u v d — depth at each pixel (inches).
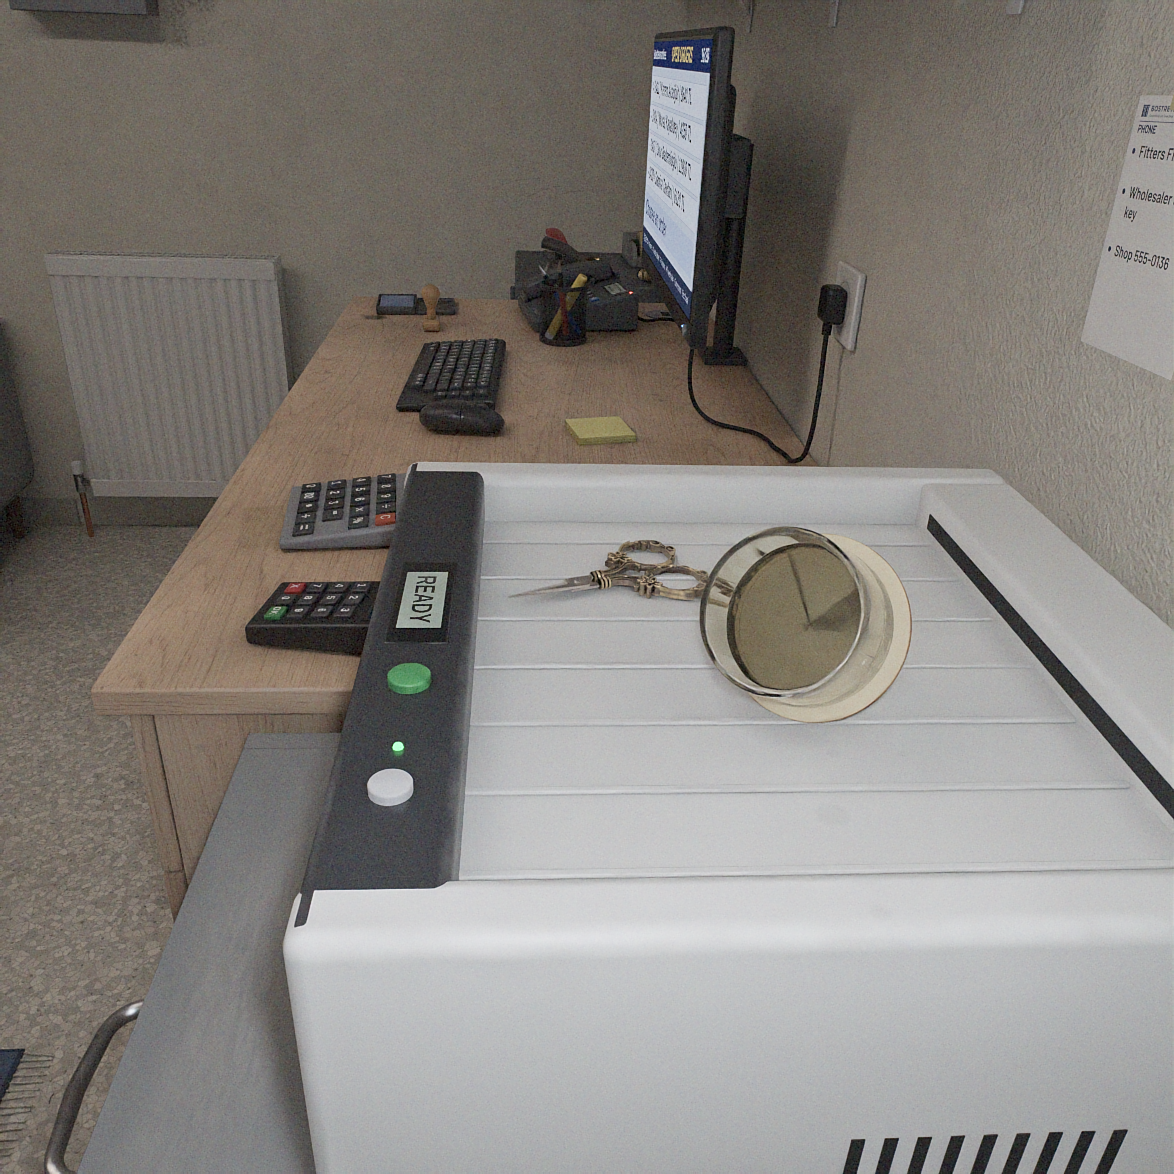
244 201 94.09
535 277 75.16
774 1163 14.10
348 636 32.15
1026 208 29.60
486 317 74.06
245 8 86.84
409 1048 12.53
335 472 46.38
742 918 12.22
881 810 15.89
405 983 11.99
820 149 49.83
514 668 19.11
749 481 25.10
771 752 17.11
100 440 99.68
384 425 52.32
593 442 50.81
